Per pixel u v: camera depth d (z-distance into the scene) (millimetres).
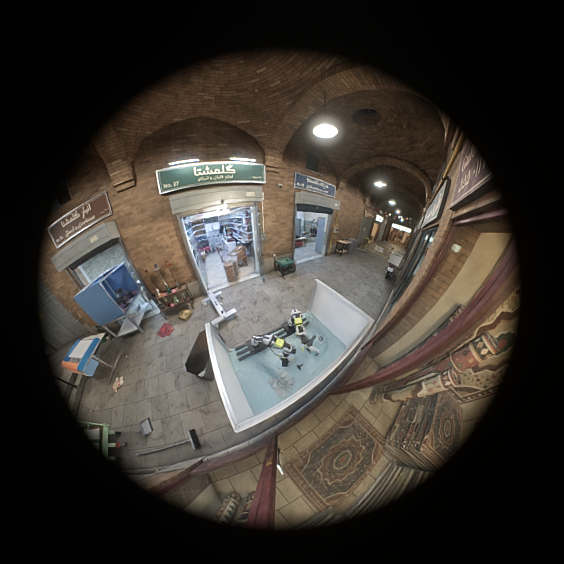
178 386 1172
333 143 1911
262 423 962
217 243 5886
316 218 8602
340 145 1920
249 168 1871
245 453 467
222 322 2359
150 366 1272
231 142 1354
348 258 5368
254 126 1185
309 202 2986
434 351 201
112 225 829
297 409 1117
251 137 1440
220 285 3486
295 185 2743
